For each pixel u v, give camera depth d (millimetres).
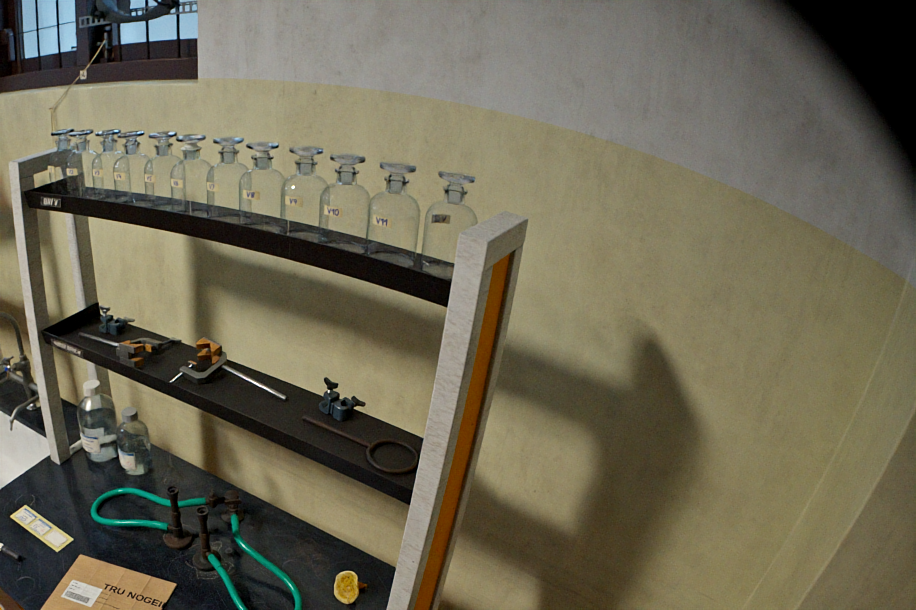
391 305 1326
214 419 1906
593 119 838
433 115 1009
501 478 1404
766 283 801
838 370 777
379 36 957
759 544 1054
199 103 1277
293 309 1493
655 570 1261
